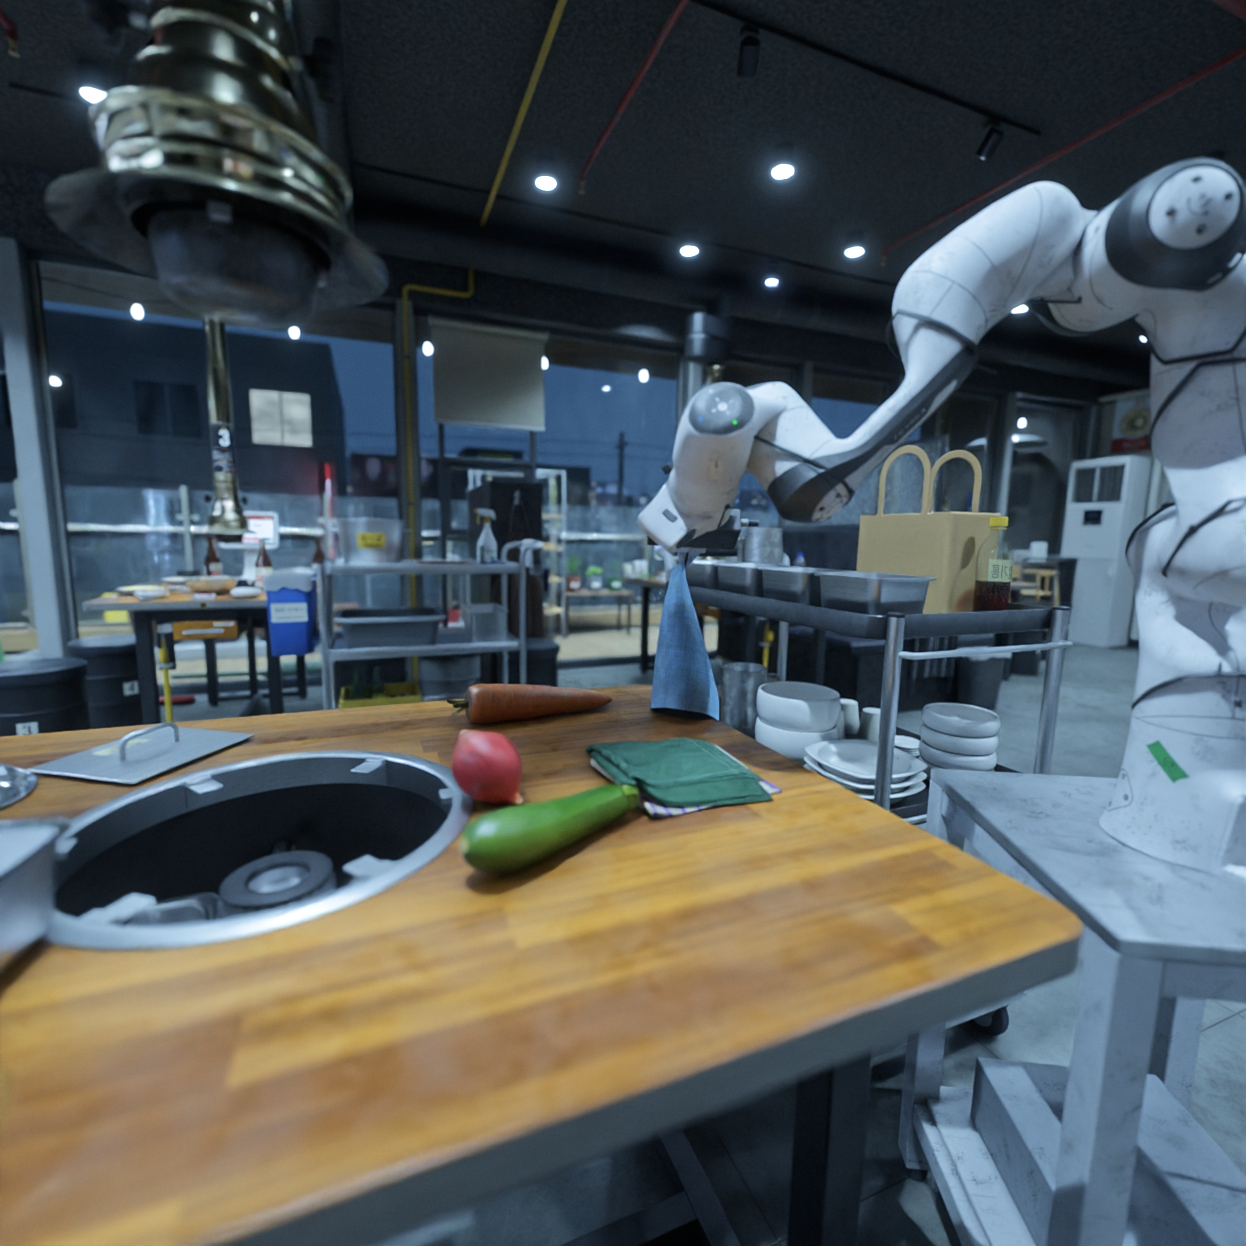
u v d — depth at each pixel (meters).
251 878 0.608
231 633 2.537
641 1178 0.956
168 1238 0.245
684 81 2.398
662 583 3.840
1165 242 0.552
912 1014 0.386
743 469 0.704
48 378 3.290
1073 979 1.410
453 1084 0.314
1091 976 0.556
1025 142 2.732
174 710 3.397
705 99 2.493
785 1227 0.892
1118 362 5.544
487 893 0.482
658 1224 0.848
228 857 0.730
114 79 2.444
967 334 0.639
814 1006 0.371
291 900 0.572
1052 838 0.699
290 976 0.389
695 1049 0.338
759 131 2.683
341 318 5.098
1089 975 0.559
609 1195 0.931
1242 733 0.623
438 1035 0.345
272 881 0.629
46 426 3.299
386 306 3.828
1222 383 0.598
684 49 2.242
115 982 0.382
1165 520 0.683
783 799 0.666
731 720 1.409
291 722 0.907
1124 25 2.115
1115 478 5.898
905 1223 0.900
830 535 4.292
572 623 6.562
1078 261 0.633
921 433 8.325
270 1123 0.292
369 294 0.615
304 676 3.646
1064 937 0.441
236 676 3.946
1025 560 4.991
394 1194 0.270
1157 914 0.558
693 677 0.926
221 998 0.370
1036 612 1.083
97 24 0.469
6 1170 0.270
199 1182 0.266
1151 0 2.017
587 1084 0.315
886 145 2.765
